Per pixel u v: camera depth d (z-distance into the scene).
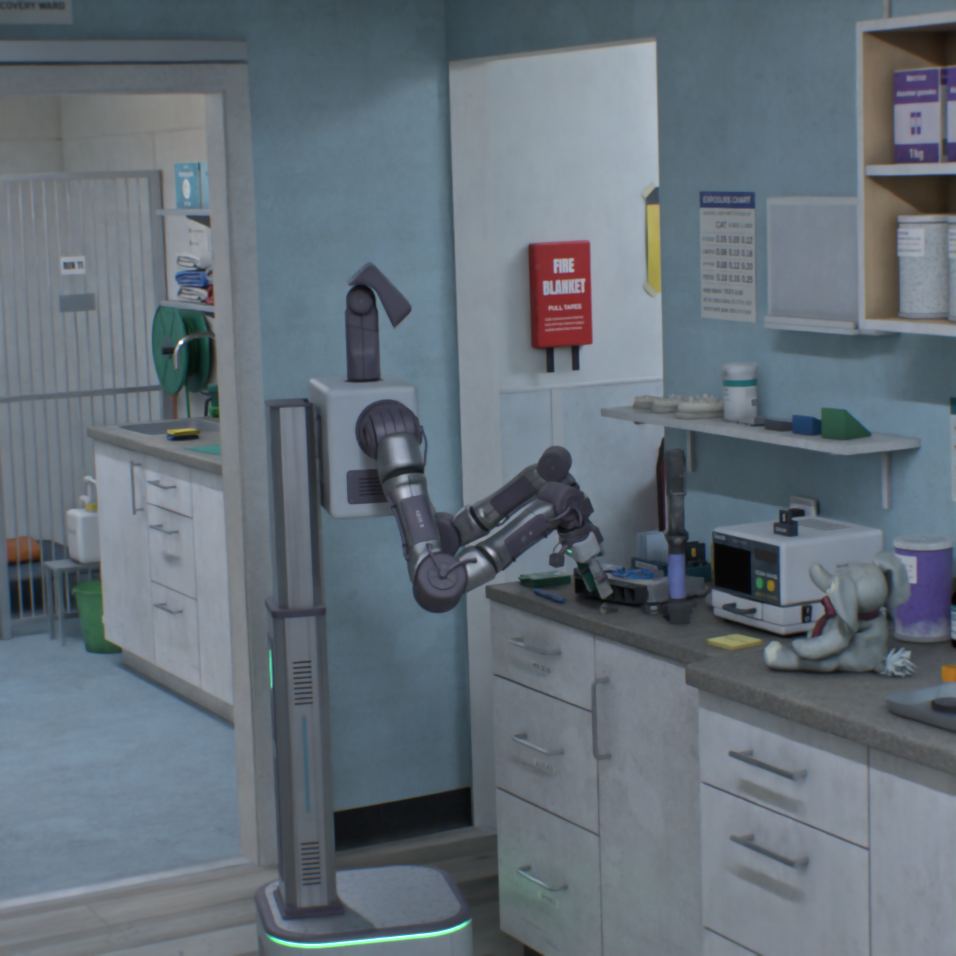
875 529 4.360
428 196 5.929
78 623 9.187
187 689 7.809
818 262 4.448
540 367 6.146
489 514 4.874
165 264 9.089
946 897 3.487
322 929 4.606
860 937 3.696
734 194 4.793
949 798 3.459
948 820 3.466
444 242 5.966
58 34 5.411
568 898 4.740
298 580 4.615
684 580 4.452
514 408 6.120
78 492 10.345
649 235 6.261
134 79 5.498
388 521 5.973
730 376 4.673
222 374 5.799
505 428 6.113
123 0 5.479
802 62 4.543
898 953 3.609
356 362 4.619
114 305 9.698
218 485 7.180
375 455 4.423
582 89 6.118
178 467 7.494
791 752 3.823
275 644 4.627
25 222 10.095
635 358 6.290
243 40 5.573
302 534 4.604
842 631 3.904
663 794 4.360
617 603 4.674
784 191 4.638
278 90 5.696
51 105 10.097
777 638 4.284
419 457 4.393
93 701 7.807
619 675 4.467
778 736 3.853
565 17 5.352
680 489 4.411
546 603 4.698
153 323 8.880
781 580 4.258
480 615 6.120
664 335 5.094
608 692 4.512
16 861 5.998
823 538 4.294
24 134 10.052
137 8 5.498
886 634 3.956
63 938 5.377
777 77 4.623
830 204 4.397
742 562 4.359
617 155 6.193
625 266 6.242
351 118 5.800
